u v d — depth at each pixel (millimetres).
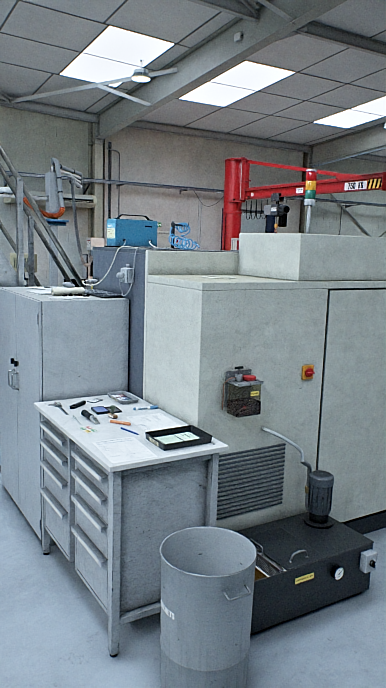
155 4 7861
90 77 10536
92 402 3426
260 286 3098
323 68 10120
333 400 3515
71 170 10470
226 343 3043
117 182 13040
